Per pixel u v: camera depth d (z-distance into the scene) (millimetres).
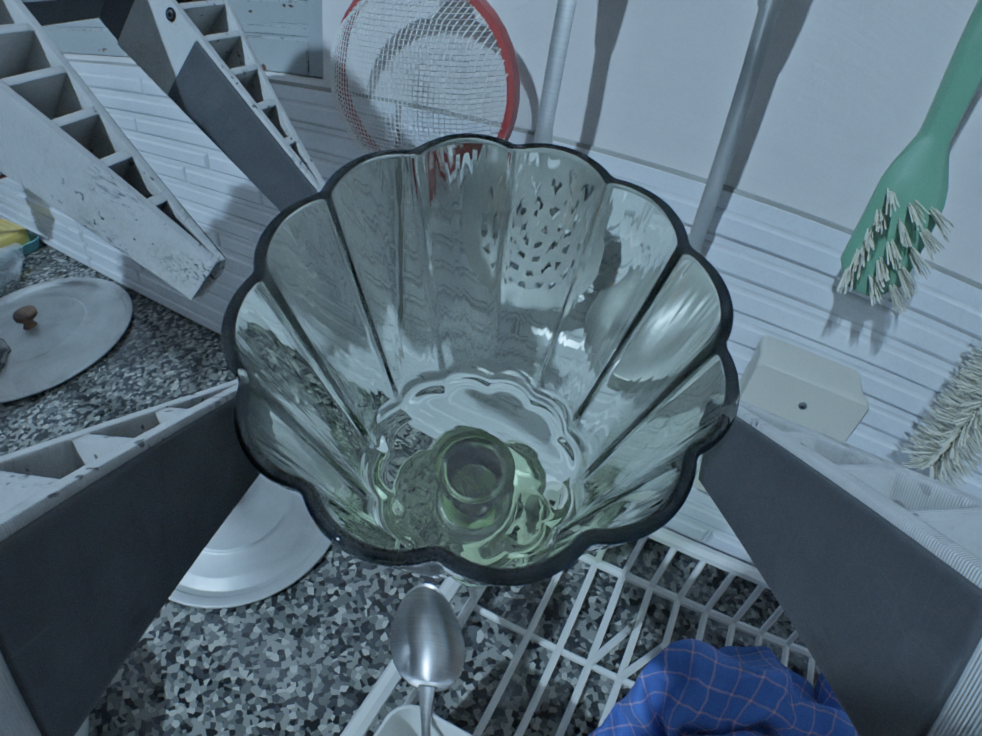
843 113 249
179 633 372
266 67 430
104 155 116
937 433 267
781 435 75
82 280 715
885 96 234
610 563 471
